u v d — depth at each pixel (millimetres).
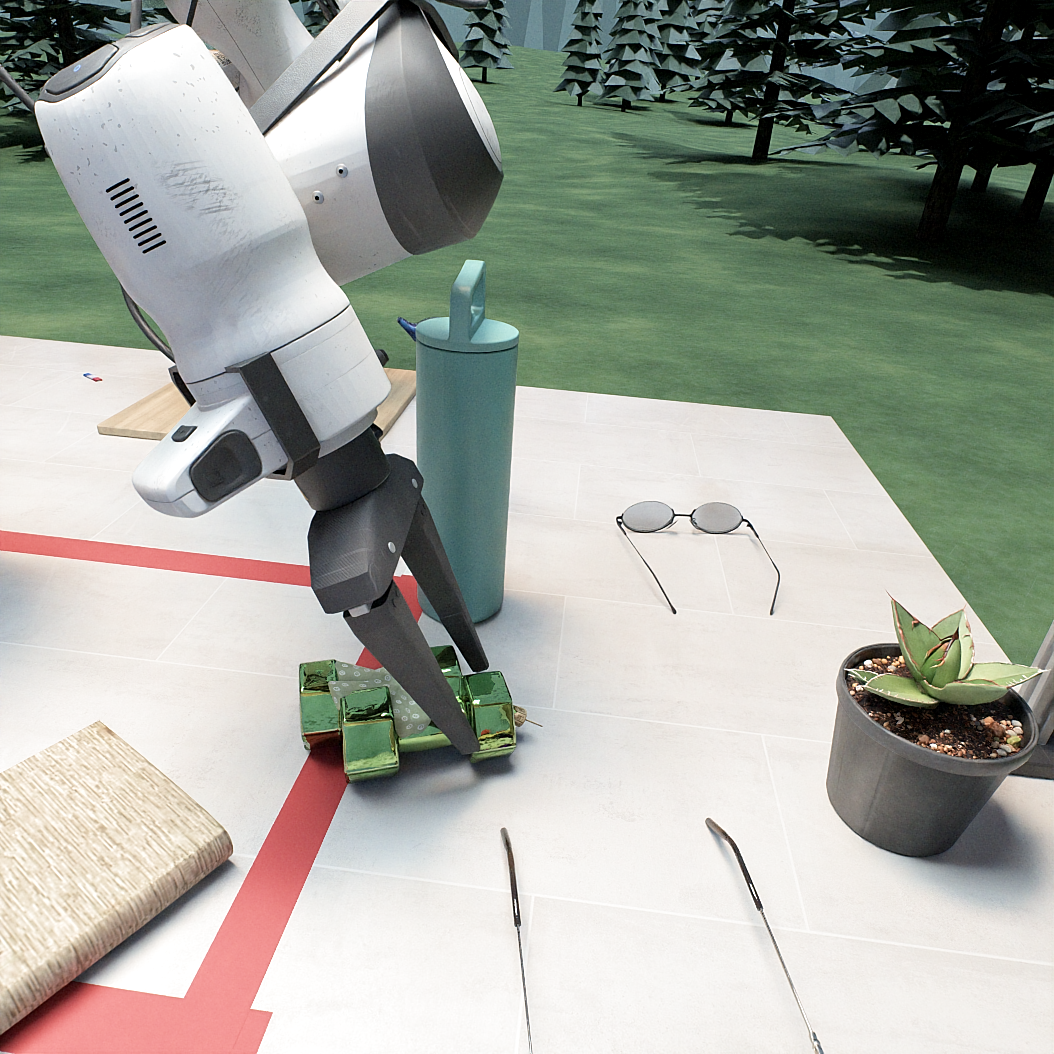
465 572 571
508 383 517
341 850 412
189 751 467
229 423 329
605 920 387
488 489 544
